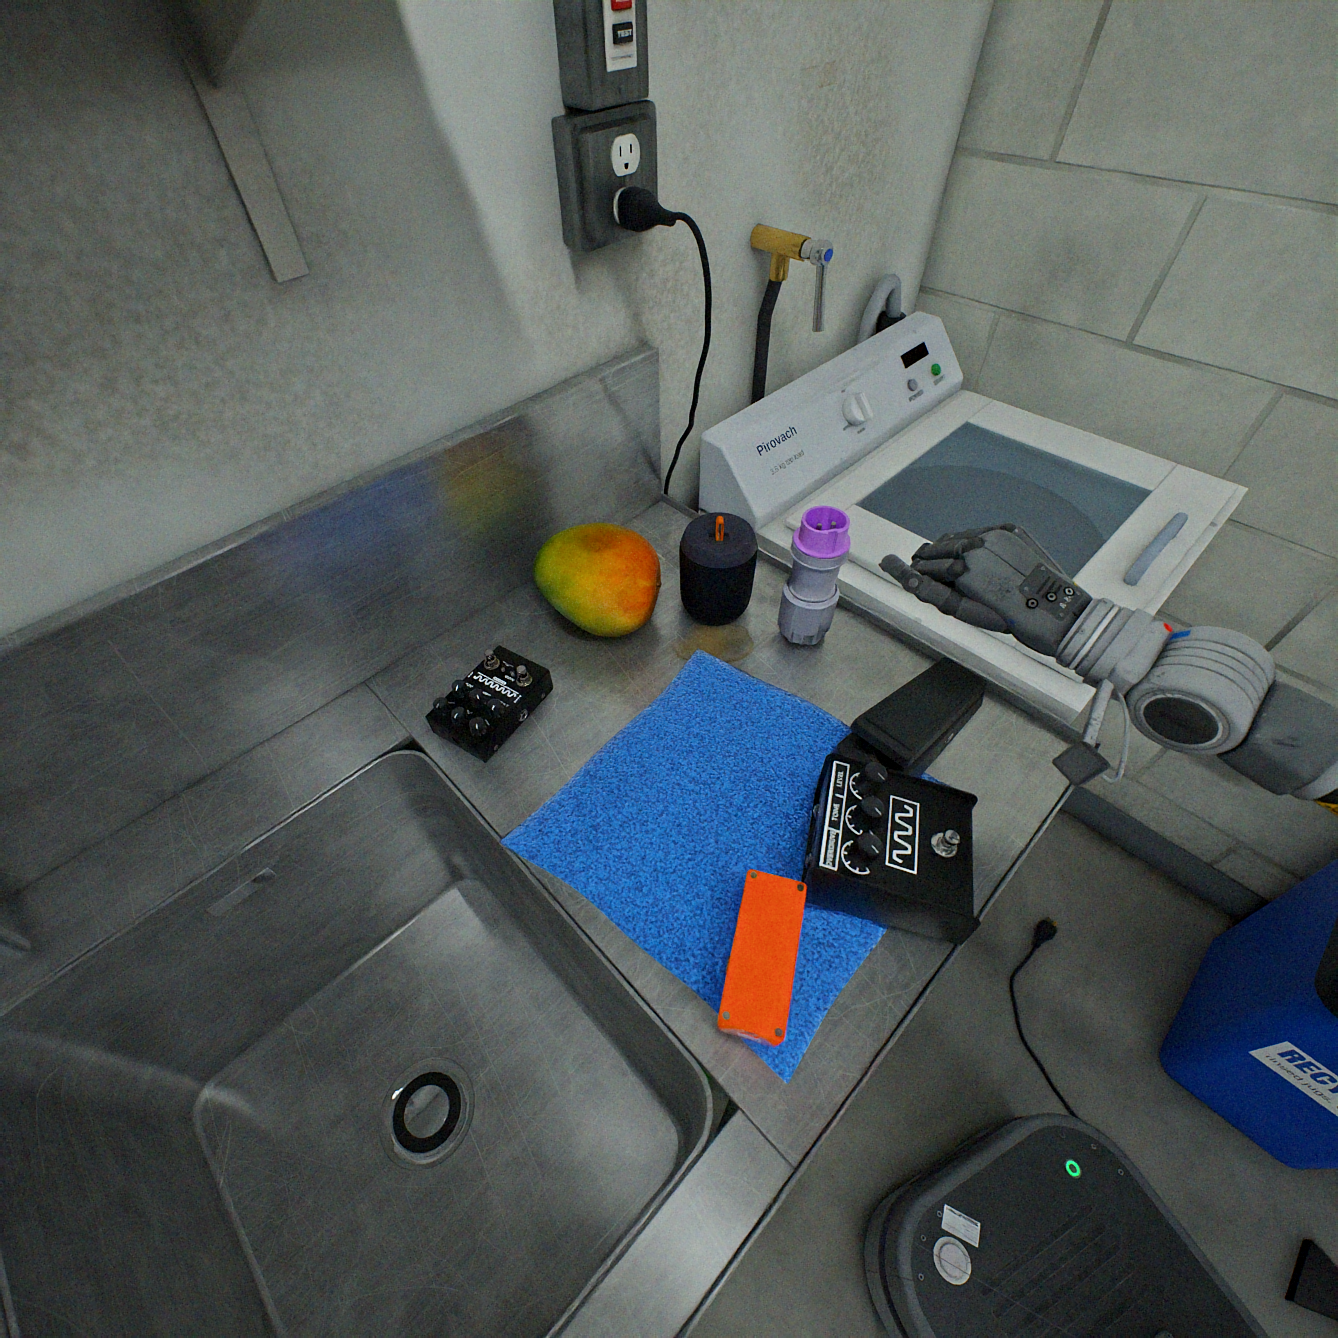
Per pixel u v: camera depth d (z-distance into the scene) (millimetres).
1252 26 752
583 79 544
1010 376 1140
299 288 511
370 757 675
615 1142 698
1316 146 765
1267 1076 1034
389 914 825
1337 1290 1004
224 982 684
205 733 638
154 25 388
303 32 435
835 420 960
